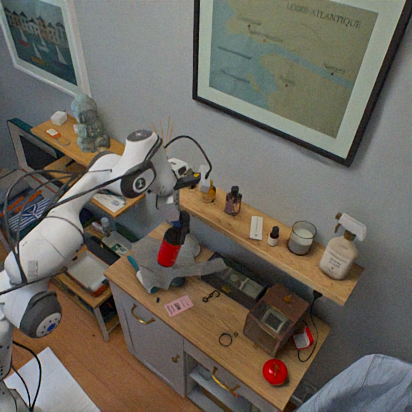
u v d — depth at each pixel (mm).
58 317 853
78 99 1481
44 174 2400
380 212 1058
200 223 1685
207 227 1668
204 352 1406
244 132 1213
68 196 925
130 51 1330
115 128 1680
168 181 1017
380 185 1010
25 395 1278
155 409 2088
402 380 785
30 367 1346
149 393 2147
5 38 1786
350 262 1104
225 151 1320
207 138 1339
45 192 2431
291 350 1412
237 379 1354
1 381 970
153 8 1152
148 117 1484
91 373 2215
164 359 1873
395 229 1058
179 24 1125
